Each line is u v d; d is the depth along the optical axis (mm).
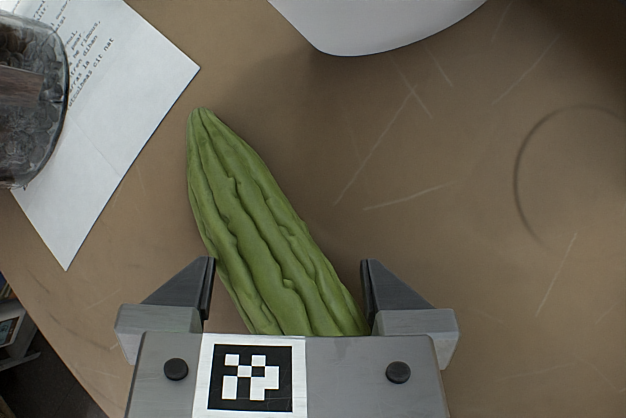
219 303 202
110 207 217
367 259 169
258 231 161
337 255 187
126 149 212
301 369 113
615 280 157
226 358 114
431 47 174
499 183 169
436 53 173
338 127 185
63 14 224
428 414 104
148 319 133
